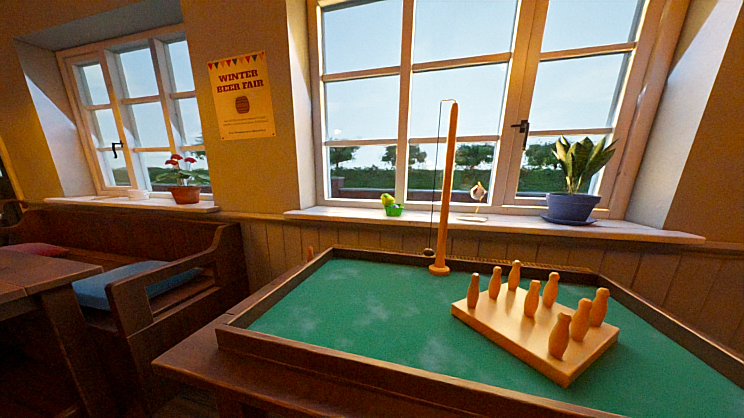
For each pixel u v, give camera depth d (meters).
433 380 0.288
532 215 0.918
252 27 0.891
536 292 0.420
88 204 1.325
